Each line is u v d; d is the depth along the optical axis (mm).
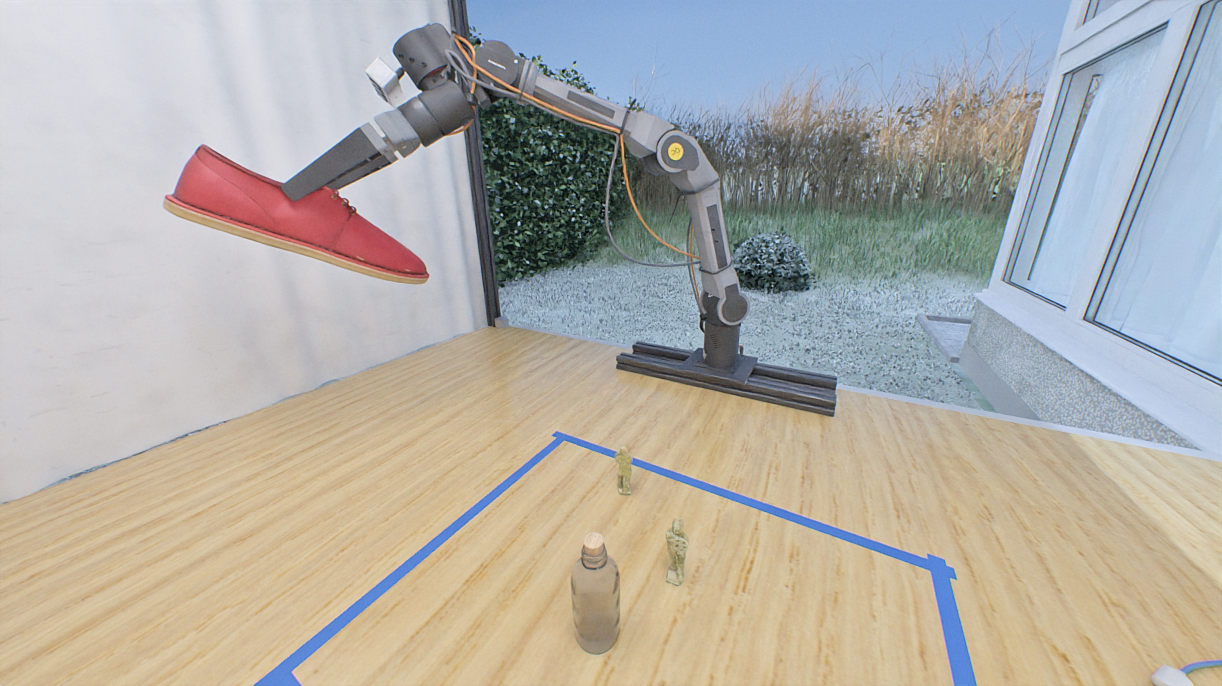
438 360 891
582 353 917
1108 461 516
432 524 436
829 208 6436
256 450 573
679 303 4045
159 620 337
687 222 6994
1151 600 339
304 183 458
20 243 462
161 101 543
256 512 456
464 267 1032
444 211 967
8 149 448
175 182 563
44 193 473
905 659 300
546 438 591
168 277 574
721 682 288
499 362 874
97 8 483
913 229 5423
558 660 304
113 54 499
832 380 694
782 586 359
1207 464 506
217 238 614
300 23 667
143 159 534
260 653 312
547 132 5483
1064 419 1443
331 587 365
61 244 489
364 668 301
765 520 433
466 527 431
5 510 464
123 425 554
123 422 554
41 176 470
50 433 505
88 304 514
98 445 540
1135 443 556
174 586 368
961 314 3547
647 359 802
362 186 791
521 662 303
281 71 653
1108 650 302
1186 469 498
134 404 562
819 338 2979
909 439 572
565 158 6306
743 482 492
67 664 305
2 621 337
